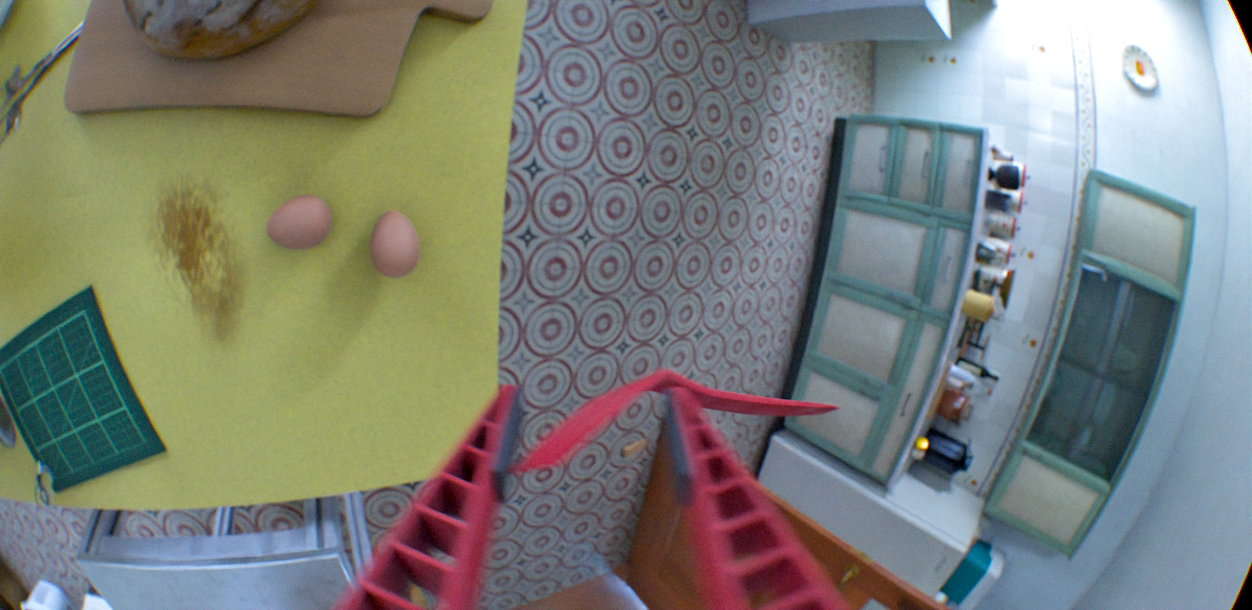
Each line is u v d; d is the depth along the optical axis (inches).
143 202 7.31
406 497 48.23
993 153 50.08
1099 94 34.99
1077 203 46.25
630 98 49.27
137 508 8.23
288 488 12.83
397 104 11.73
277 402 12.00
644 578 76.19
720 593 2.30
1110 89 31.97
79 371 6.18
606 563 77.70
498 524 58.37
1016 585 52.60
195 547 10.20
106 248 6.61
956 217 55.97
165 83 6.18
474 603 2.42
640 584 80.46
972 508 62.09
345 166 11.44
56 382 5.27
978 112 62.33
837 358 79.61
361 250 12.60
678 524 68.75
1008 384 63.13
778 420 98.59
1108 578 27.86
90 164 5.34
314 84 9.33
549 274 50.92
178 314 9.04
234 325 10.48
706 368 74.13
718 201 63.25
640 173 53.71
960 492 67.92
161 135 7.11
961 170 53.81
